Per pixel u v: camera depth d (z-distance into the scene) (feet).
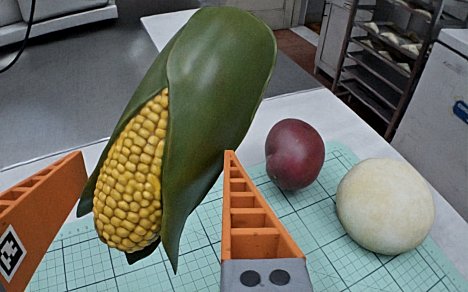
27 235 0.283
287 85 1.683
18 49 2.070
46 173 0.357
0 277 0.229
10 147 1.219
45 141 1.259
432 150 4.059
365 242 0.874
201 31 0.411
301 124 1.040
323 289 0.834
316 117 1.472
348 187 0.941
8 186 1.051
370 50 4.797
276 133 1.030
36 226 0.302
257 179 1.146
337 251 0.930
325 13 6.507
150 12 2.618
